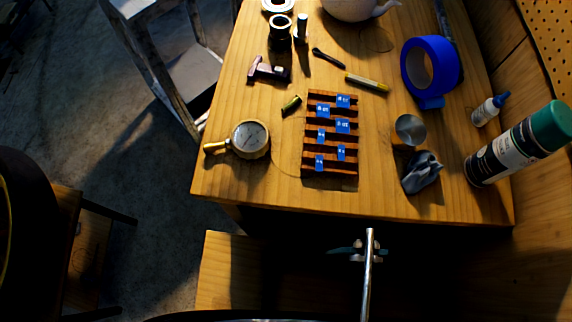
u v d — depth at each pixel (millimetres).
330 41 555
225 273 719
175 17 1724
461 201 449
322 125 475
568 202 329
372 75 530
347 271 712
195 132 1276
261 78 512
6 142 1334
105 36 1652
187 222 1262
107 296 1105
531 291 370
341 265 715
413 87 504
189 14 1226
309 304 702
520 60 462
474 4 620
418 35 584
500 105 435
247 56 529
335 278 730
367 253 345
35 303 522
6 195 551
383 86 507
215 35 1671
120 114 1441
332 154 457
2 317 441
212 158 452
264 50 537
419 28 593
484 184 440
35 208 575
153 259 1189
